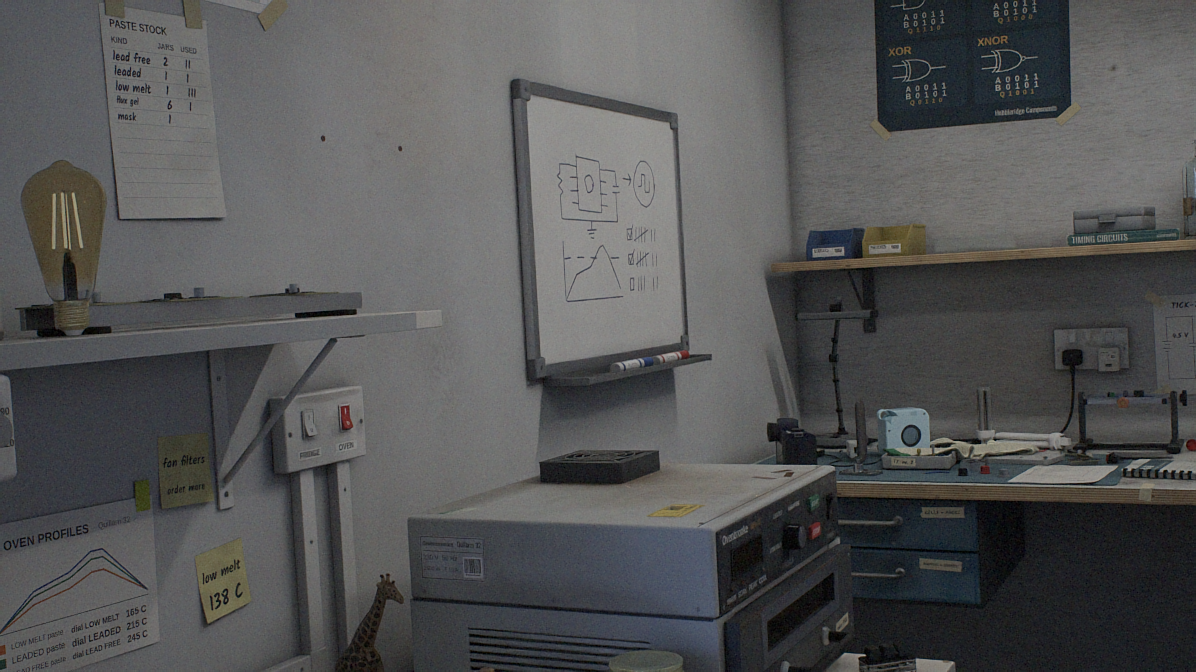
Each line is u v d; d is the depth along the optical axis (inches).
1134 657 114.21
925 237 118.23
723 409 108.51
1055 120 114.18
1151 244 103.45
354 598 63.59
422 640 59.38
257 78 59.40
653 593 54.12
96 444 50.74
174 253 54.61
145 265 53.19
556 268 82.79
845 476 101.59
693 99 104.58
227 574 56.83
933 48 118.33
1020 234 116.09
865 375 123.06
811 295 124.86
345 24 65.19
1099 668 115.55
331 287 63.68
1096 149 112.87
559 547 55.94
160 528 53.53
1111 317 113.22
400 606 67.98
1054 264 115.00
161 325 53.87
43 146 48.91
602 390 89.07
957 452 104.65
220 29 57.37
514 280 79.09
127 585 51.83
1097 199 113.10
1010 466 102.12
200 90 56.13
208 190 56.24
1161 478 93.54
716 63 109.18
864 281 122.28
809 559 63.85
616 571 54.81
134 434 52.44
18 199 47.87
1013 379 117.17
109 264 51.54
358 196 65.76
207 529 55.87
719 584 53.15
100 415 50.95
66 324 41.51
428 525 58.83
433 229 71.58
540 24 82.78
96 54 51.24
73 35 50.28
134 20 52.99
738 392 111.65
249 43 58.99
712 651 53.12
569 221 84.49
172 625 53.97
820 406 125.18
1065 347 114.44
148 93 53.51
